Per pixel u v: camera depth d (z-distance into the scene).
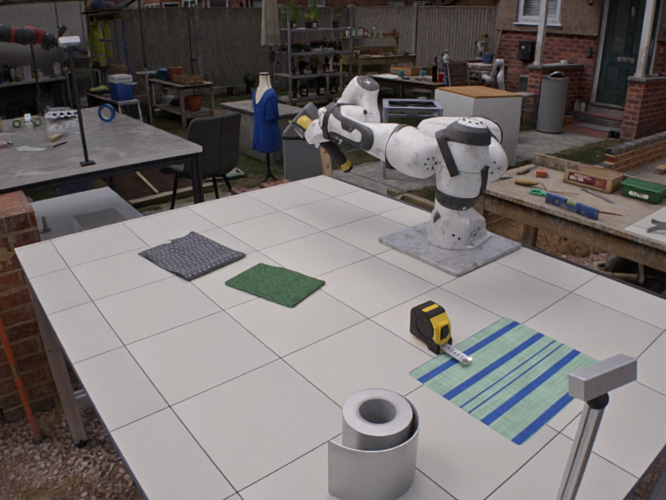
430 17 10.674
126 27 9.518
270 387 1.026
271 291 1.360
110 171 2.451
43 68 8.747
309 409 0.968
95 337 1.178
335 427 0.925
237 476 0.819
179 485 0.798
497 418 0.939
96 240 1.699
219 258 1.533
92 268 1.507
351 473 0.746
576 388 0.567
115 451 1.945
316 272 1.489
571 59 8.525
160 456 0.853
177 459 0.848
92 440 1.986
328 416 0.951
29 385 2.076
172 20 10.012
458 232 1.580
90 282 1.426
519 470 0.825
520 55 9.150
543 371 1.063
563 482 0.653
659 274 2.826
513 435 0.897
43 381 2.111
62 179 2.311
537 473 0.818
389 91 11.303
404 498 0.780
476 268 1.511
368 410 0.833
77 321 1.239
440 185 1.233
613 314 1.268
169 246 1.619
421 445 0.883
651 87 6.723
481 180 1.212
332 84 9.486
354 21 12.497
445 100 5.741
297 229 1.784
